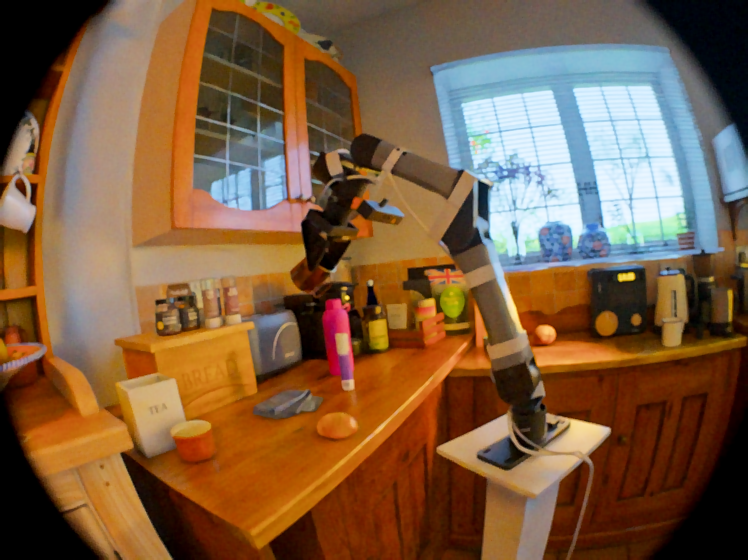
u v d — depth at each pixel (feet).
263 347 3.392
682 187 3.975
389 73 5.262
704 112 2.953
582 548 2.909
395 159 1.975
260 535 1.104
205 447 1.678
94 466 0.953
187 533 1.593
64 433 0.900
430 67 4.805
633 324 3.427
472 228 1.707
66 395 1.269
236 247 4.083
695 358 2.446
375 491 2.205
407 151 1.967
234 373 2.779
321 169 2.307
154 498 1.744
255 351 3.318
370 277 5.696
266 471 1.597
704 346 2.347
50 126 1.533
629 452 2.826
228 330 2.726
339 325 3.356
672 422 2.560
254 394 2.935
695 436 2.396
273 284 4.612
